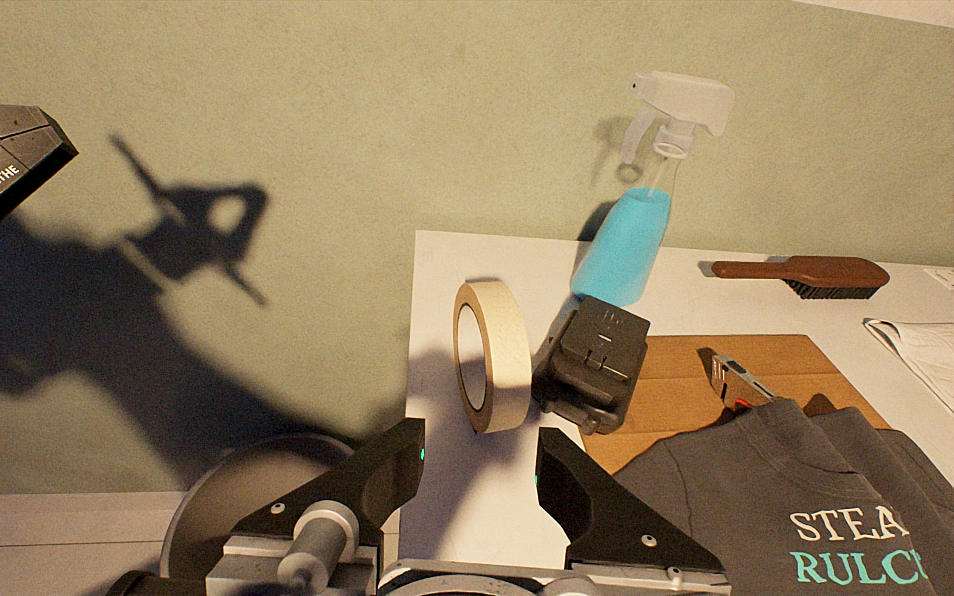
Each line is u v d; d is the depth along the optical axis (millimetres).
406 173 489
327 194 500
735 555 282
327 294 608
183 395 746
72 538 977
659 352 414
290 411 804
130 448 854
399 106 437
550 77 428
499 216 538
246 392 754
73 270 548
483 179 501
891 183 546
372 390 777
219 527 813
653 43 414
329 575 99
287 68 406
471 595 83
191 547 729
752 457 328
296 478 915
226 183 481
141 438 832
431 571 93
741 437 340
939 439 388
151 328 629
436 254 487
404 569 93
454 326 355
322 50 398
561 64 421
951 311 545
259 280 581
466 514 285
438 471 304
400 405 817
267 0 369
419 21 387
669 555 117
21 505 973
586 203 534
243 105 426
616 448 331
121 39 380
